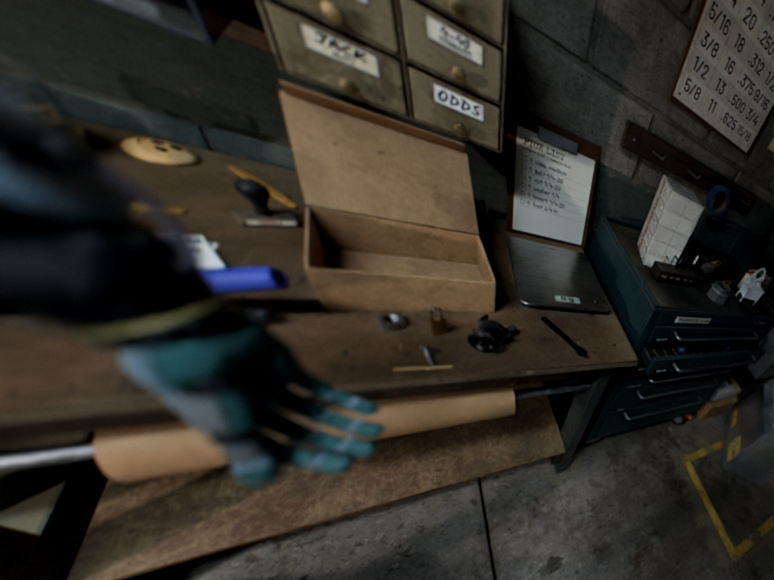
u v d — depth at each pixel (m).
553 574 1.024
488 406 0.643
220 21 0.405
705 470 1.664
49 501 0.588
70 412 0.292
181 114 0.493
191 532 0.598
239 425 0.226
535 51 0.628
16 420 0.278
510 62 0.623
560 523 1.133
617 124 0.806
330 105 0.468
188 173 0.481
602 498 1.274
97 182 0.159
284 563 0.759
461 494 1.034
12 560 0.452
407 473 0.828
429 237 0.583
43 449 0.358
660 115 0.844
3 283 0.148
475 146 0.700
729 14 0.729
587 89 0.718
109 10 0.407
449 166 0.585
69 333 0.314
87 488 0.686
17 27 0.389
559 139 0.753
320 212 0.478
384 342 0.470
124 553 0.549
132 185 0.163
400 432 0.560
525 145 0.728
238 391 0.223
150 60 0.446
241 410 0.225
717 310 0.939
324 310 0.455
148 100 0.468
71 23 0.402
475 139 0.573
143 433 0.380
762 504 1.721
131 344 0.180
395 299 0.496
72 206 0.150
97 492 0.690
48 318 0.160
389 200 0.529
